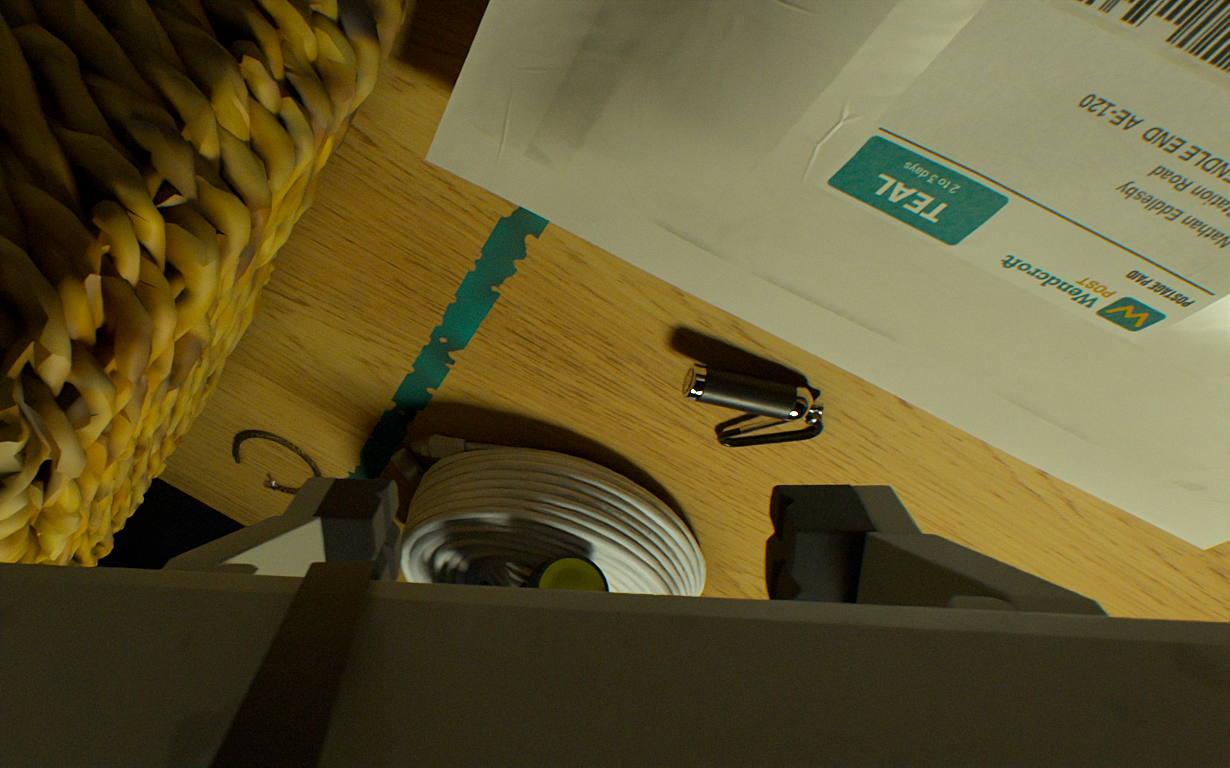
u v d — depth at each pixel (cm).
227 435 64.0
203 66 25.4
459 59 34.8
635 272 38.9
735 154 26.6
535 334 44.2
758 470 44.9
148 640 9.4
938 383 33.1
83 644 9.5
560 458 48.6
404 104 37.4
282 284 49.2
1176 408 27.7
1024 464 38.1
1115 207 23.2
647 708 7.6
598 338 42.7
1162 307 24.4
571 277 40.6
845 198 26.0
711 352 40.5
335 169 41.5
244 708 6.9
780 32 23.5
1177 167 22.0
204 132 24.8
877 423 39.7
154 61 24.6
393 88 37.0
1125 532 38.6
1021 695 7.2
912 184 24.8
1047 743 6.8
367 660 8.7
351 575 10.0
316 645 8.0
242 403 60.0
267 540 13.0
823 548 11.8
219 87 25.4
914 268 27.2
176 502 279.7
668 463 47.2
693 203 30.3
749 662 8.0
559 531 46.9
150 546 316.1
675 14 25.5
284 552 13.3
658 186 30.4
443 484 51.4
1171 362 25.8
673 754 7.1
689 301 38.9
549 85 30.1
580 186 33.0
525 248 40.4
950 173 24.3
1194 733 6.7
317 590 9.6
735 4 24.0
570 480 47.4
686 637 8.4
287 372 55.2
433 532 51.5
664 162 28.8
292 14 27.3
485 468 49.5
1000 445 34.3
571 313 42.2
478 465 49.8
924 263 26.8
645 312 40.4
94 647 9.4
